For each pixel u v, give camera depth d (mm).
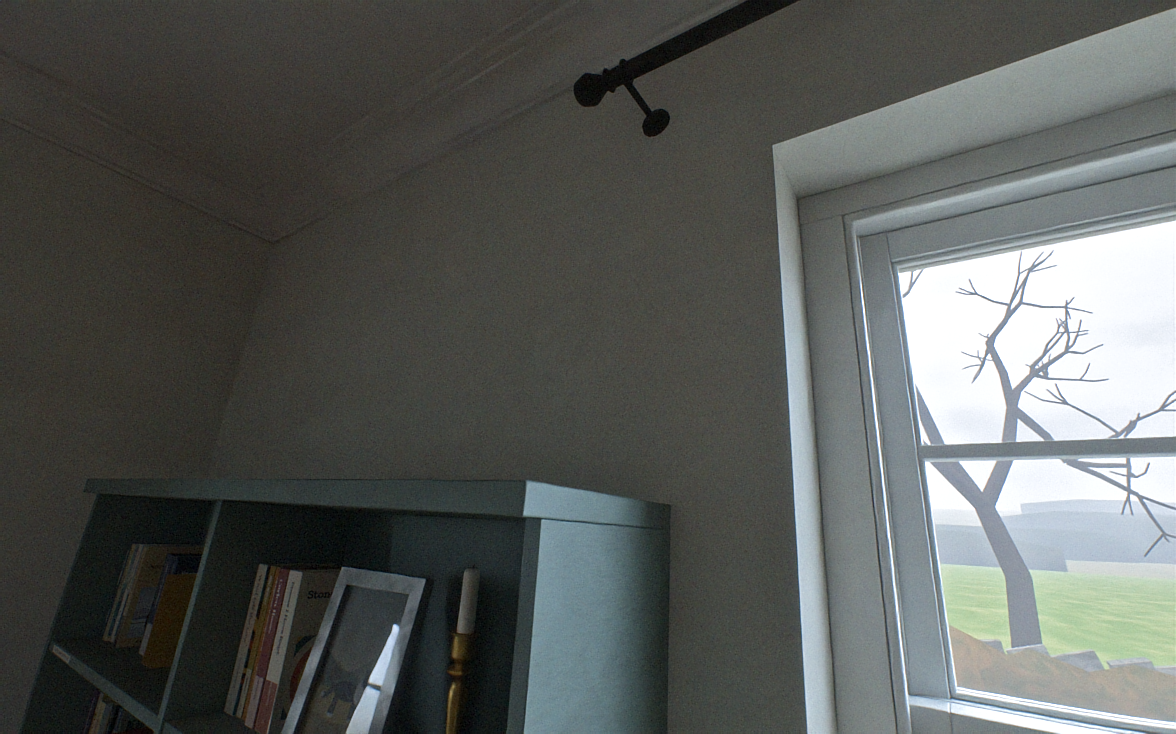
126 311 1334
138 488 934
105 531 1132
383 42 1049
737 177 736
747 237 698
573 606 460
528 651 409
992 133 673
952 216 766
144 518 1190
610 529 526
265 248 1647
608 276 816
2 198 1172
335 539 924
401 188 1290
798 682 513
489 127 1126
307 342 1327
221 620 765
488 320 947
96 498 1133
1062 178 675
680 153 809
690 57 861
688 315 713
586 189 905
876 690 587
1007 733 533
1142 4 521
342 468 1069
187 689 720
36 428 1171
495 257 991
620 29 933
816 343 743
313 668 656
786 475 579
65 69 1159
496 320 934
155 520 1206
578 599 467
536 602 421
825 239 782
